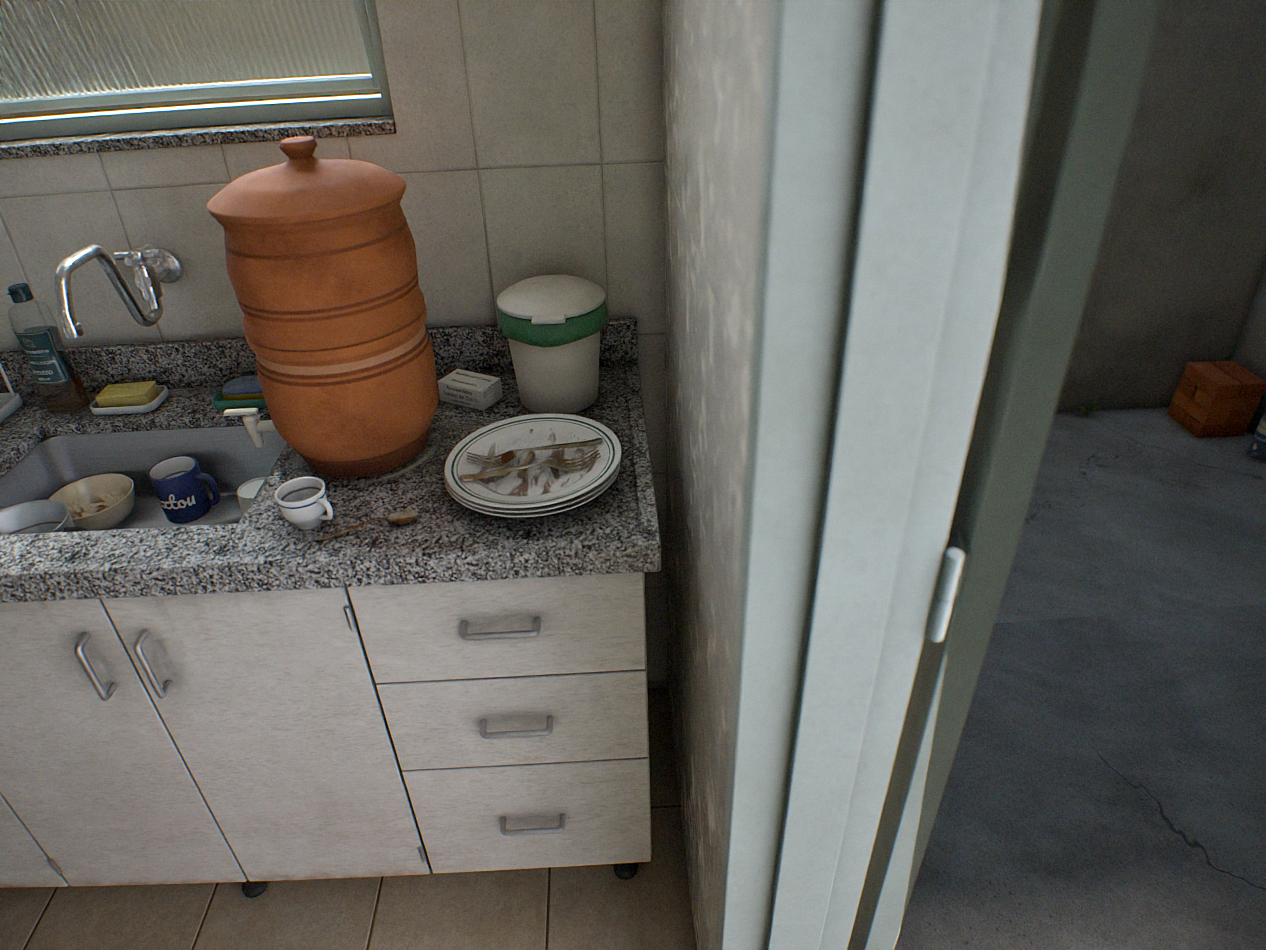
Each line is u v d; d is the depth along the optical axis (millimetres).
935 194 476
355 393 1075
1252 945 1392
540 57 1211
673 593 1578
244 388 1376
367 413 1097
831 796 788
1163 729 1806
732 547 745
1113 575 2261
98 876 1406
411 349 1118
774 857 861
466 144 1274
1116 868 1533
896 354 531
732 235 654
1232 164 2575
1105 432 2928
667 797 1707
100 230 1311
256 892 1532
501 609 1105
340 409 1081
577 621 1123
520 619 1116
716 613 893
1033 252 526
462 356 1445
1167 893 1484
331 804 1318
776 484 597
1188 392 2907
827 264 508
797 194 484
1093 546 2374
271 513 1107
